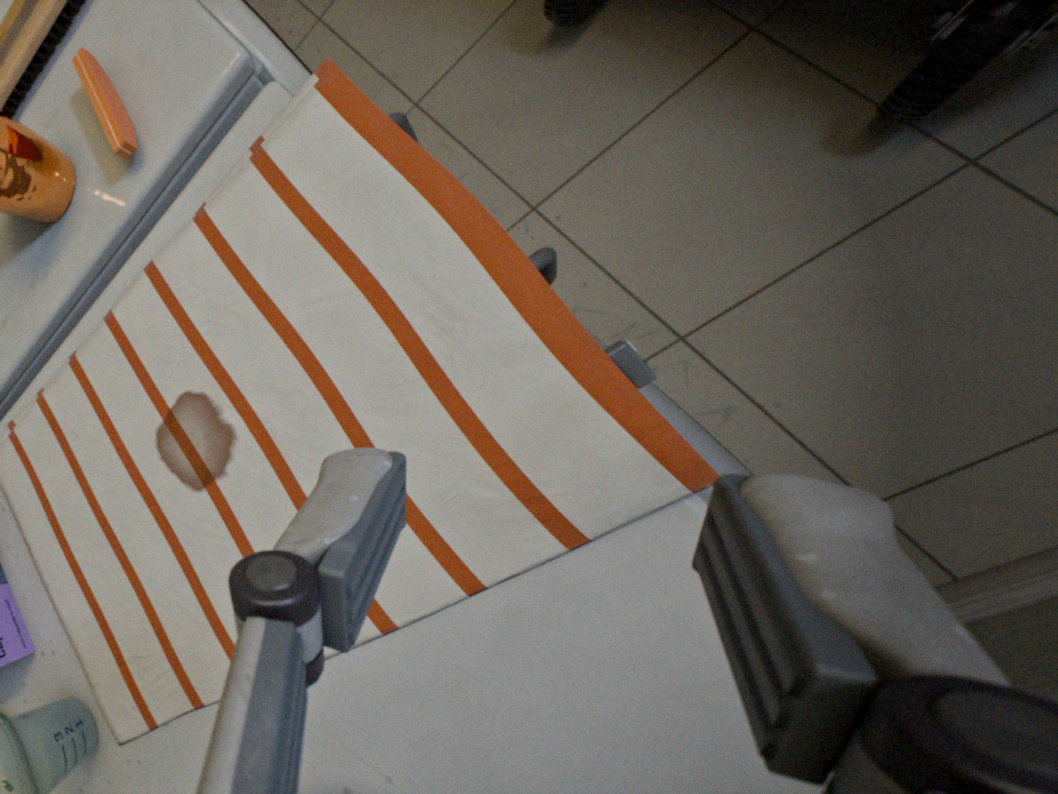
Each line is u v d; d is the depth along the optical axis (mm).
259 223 343
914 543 774
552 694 264
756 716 56
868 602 51
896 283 772
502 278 266
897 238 770
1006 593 679
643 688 244
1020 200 710
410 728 305
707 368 891
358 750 324
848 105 791
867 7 777
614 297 958
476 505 276
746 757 225
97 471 441
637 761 246
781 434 845
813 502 63
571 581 258
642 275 935
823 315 814
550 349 255
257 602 70
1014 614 658
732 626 64
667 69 904
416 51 1130
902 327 771
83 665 460
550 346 255
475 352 274
